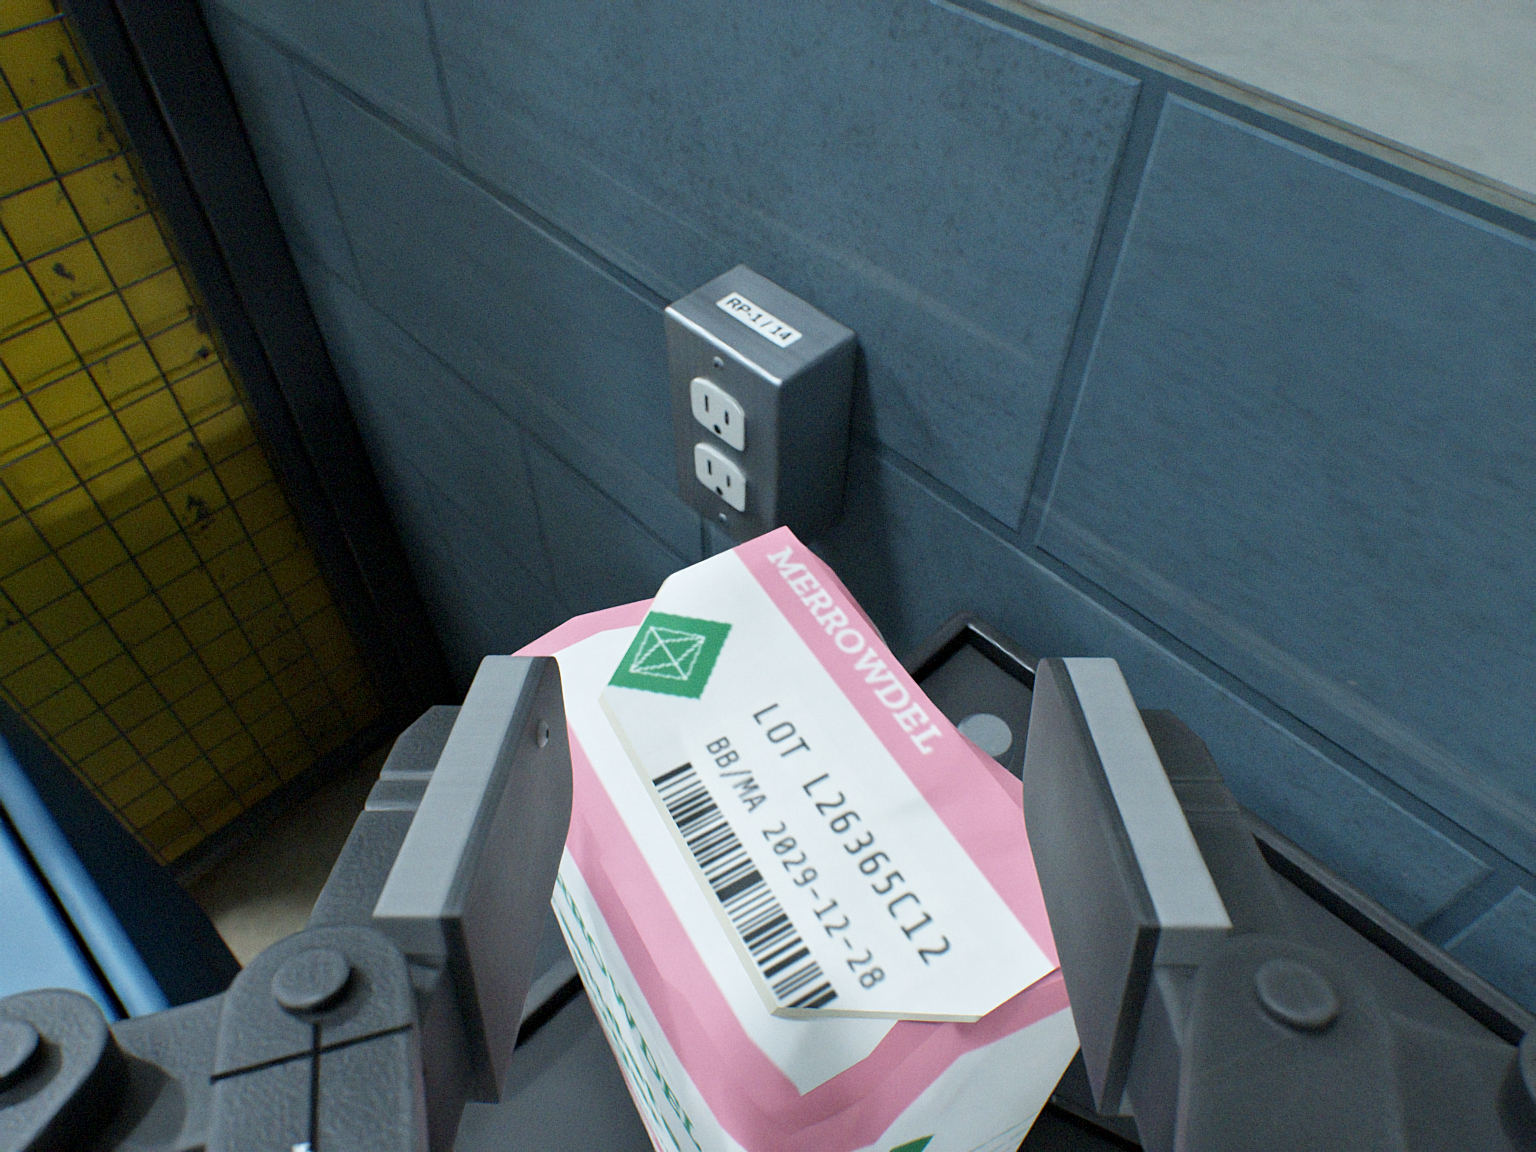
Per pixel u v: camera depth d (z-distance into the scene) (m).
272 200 0.923
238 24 0.769
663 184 0.505
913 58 0.364
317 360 1.035
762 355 0.449
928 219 0.398
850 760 0.197
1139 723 0.101
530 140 0.569
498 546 0.994
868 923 0.178
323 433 1.087
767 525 0.506
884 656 0.212
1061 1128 0.356
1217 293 0.330
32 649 1.066
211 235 0.914
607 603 0.866
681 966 0.175
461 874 0.086
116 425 1.000
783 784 0.194
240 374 1.000
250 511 1.158
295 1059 0.071
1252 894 0.088
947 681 0.465
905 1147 0.181
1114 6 0.305
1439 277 0.282
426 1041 0.079
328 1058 0.071
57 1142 0.068
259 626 1.256
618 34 0.469
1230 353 0.338
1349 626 0.362
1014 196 0.365
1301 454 0.339
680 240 0.520
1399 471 0.319
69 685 1.068
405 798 0.100
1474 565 0.318
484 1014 0.089
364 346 0.958
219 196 0.883
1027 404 0.413
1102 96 0.322
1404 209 0.279
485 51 0.553
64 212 0.870
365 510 1.183
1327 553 0.352
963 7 0.341
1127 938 0.083
